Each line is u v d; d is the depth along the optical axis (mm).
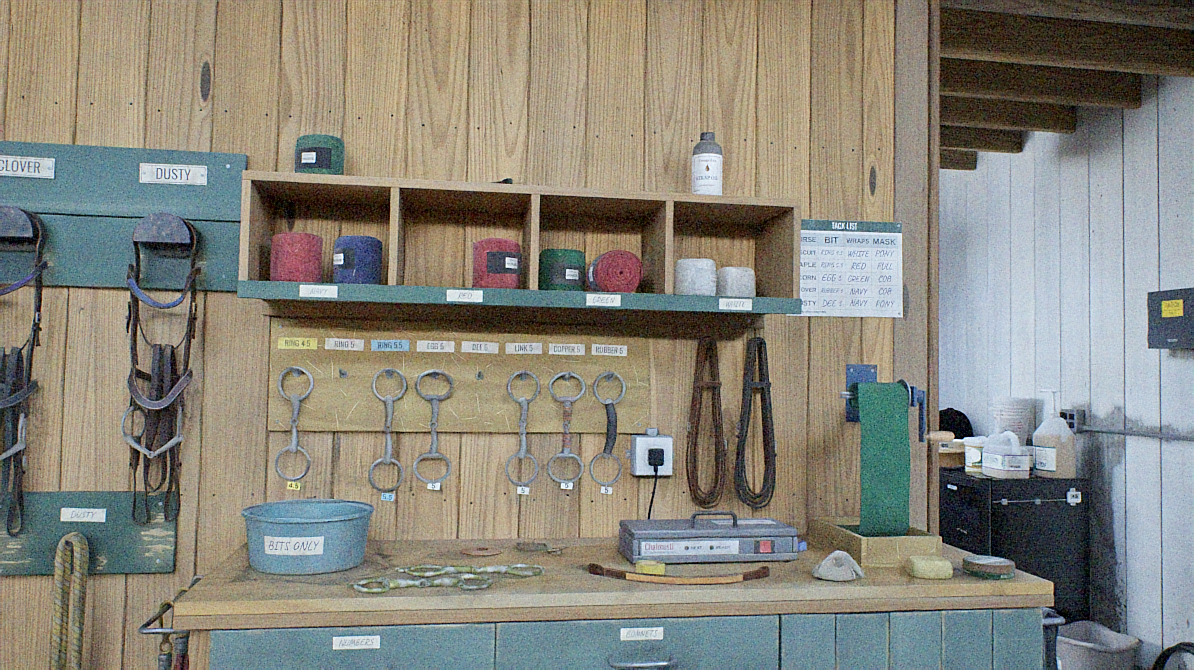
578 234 2053
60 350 1863
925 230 2192
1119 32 3286
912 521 2157
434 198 1867
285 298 1707
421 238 1995
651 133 2091
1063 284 4204
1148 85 3715
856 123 2176
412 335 1963
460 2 2030
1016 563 3826
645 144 2089
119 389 1879
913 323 2178
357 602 1460
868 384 1891
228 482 1907
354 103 1982
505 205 1932
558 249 1938
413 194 1828
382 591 1481
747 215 2001
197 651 1436
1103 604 3896
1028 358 4446
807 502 2121
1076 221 4127
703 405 2085
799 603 1582
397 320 1979
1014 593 1651
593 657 1522
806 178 2149
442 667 1480
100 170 1871
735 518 1793
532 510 2010
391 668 1450
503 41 2042
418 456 1975
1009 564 1690
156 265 1881
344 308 1939
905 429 1878
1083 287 4070
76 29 1893
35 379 1805
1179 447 3511
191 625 1417
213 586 1518
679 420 2075
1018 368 4523
